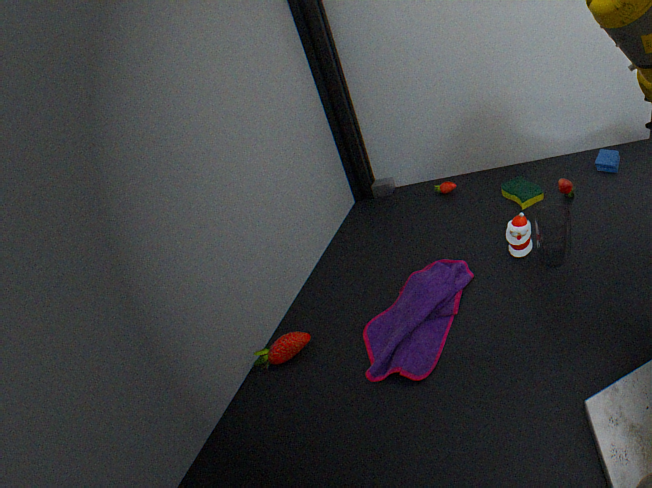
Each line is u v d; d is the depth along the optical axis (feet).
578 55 2.673
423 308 1.239
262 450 0.886
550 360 1.134
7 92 0.606
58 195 0.659
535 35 2.435
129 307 0.759
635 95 3.134
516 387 1.048
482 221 1.942
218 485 0.818
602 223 1.936
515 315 1.310
